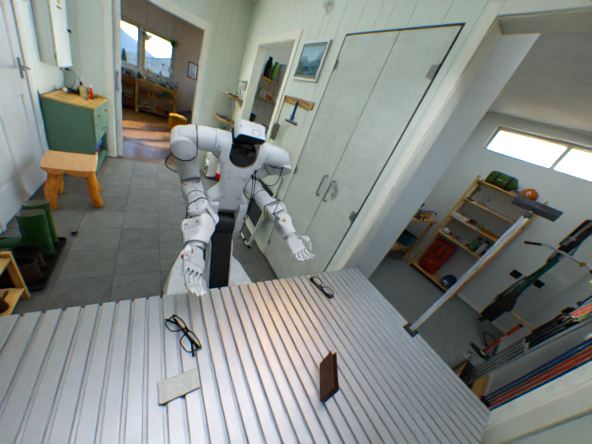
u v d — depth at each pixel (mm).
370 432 526
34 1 1519
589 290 1766
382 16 1119
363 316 907
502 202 2762
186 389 459
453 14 842
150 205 2227
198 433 410
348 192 1322
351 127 1303
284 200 1932
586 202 2170
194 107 3006
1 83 1279
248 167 911
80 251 1445
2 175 1332
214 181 3414
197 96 2938
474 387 1665
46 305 1089
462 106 1065
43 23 1601
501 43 923
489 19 738
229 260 1132
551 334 1280
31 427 332
